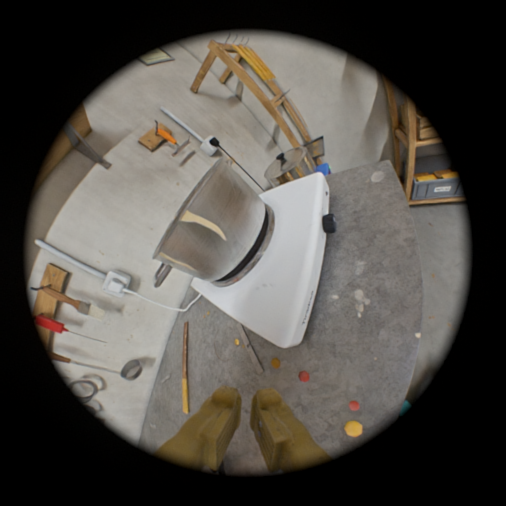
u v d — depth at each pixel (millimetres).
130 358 314
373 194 152
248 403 134
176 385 257
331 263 166
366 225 148
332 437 56
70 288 213
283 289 136
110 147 260
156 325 398
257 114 709
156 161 381
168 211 434
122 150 291
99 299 275
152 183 384
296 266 138
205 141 459
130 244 350
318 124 632
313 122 634
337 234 177
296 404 101
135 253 362
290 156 475
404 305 82
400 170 579
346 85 340
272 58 336
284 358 146
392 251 111
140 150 334
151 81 274
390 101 274
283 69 382
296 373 125
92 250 266
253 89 373
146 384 330
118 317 311
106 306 288
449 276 301
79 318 221
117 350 289
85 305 210
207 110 489
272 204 229
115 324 301
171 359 338
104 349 259
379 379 66
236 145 633
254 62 300
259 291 158
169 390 266
